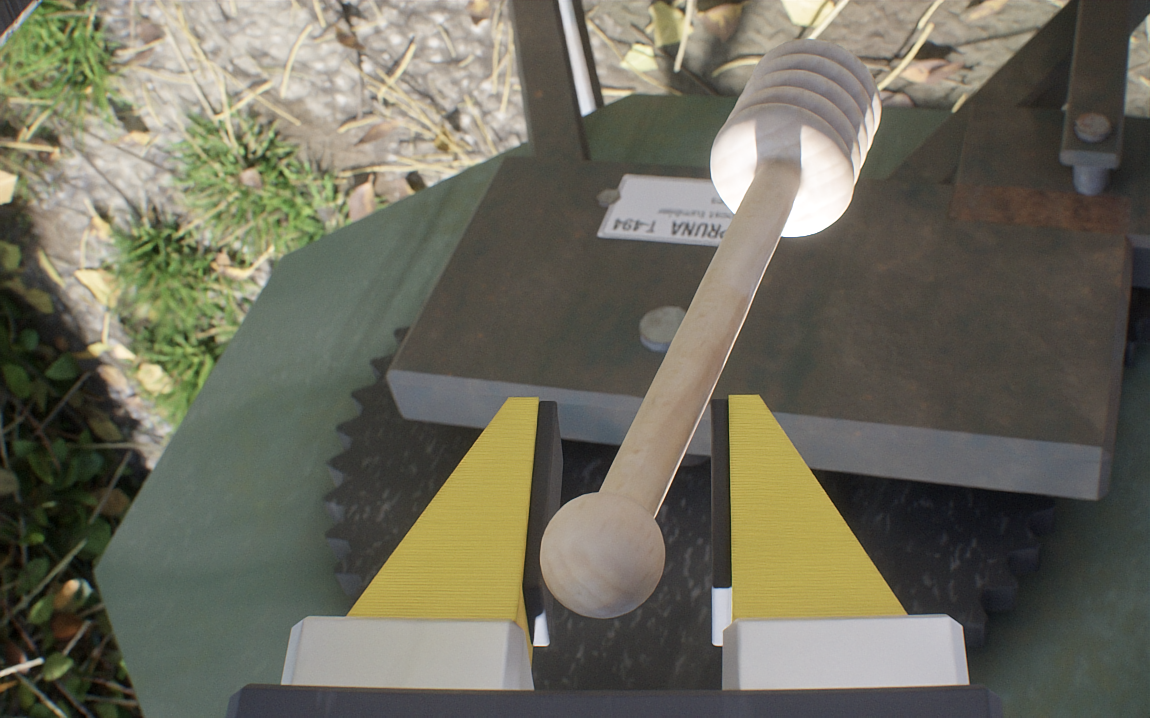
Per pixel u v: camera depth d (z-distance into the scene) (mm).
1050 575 628
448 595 157
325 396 781
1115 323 605
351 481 702
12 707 2380
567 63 801
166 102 1834
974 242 651
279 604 693
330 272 849
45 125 1935
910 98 1504
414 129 1743
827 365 618
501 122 1696
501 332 665
